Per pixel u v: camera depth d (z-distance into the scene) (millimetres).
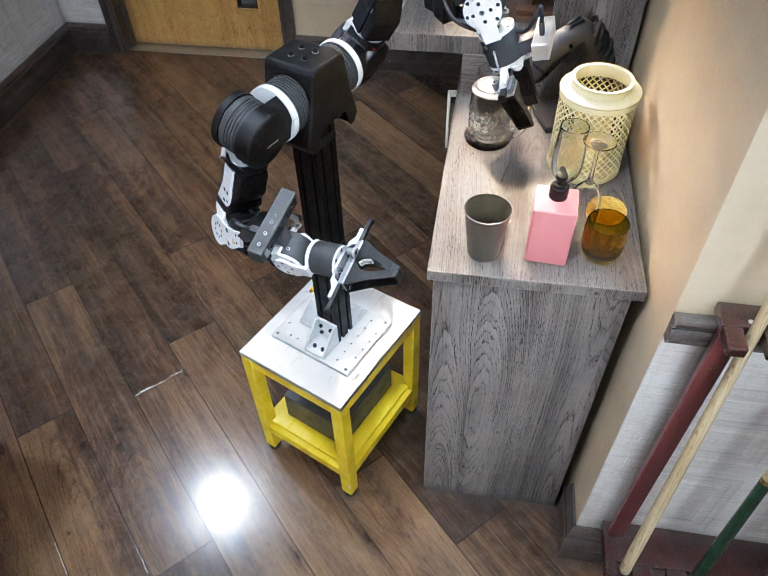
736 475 1378
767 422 1230
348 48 1200
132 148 3102
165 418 2089
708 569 1448
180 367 2224
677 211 1095
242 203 1204
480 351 1409
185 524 1851
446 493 1898
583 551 1722
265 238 1013
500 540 1802
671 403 1235
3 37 3217
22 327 2360
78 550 1808
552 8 1610
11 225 2742
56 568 1776
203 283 2490
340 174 2931
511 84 983
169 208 2796
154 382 2185
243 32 3658
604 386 1504
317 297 1582
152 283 2496
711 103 984
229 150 1105
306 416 1846
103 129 3216
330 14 3393
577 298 1245
